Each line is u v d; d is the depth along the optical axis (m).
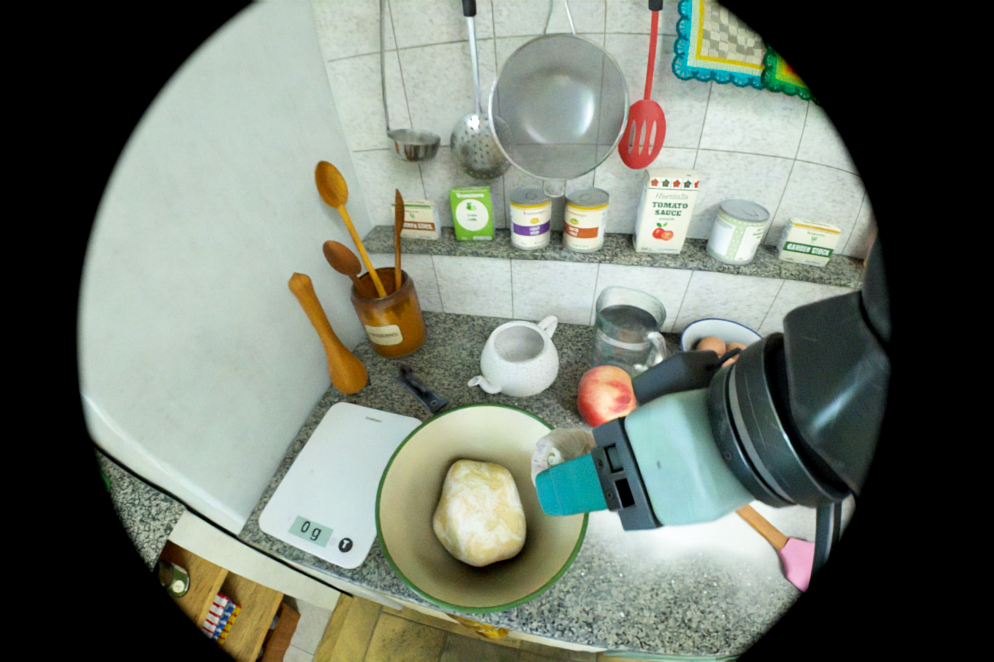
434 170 0.611
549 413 0.549
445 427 0.464
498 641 1.001
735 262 0.519
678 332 0.642
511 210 0.572
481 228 0.617
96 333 0.272
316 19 0.474
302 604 1.011
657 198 0.498
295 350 0.556
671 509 0.128
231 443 0.447
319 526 0.432
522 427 0.456
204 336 0.398
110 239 0.275
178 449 0.371
